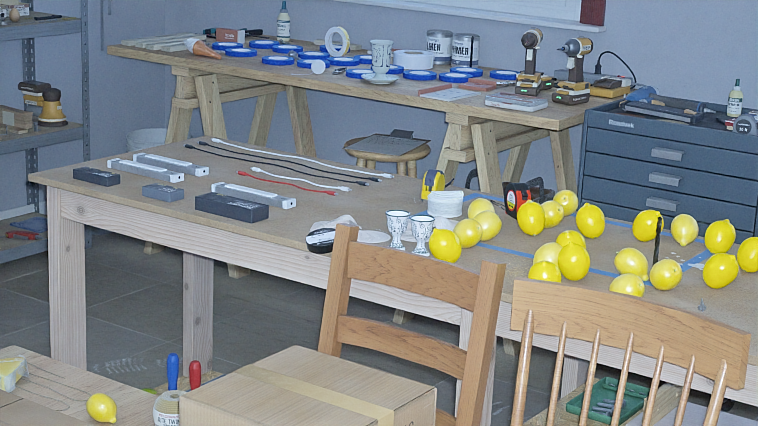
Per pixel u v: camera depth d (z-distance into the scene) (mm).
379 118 5572
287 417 2223
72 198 3216
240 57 5143
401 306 2706
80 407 2950
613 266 2704
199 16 6038
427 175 3105
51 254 3287
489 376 2685
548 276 2443
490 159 4482
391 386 2371
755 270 2688
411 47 5409
